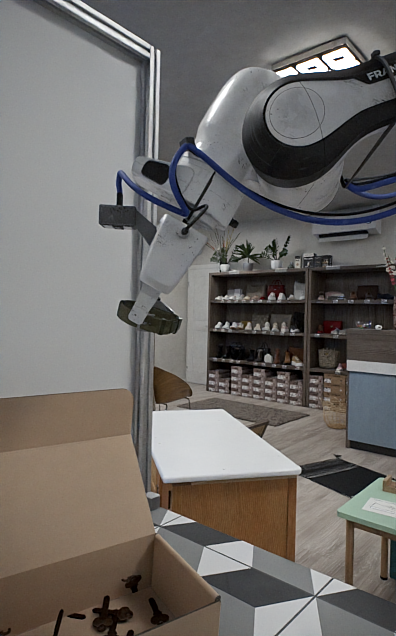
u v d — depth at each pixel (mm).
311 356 6164
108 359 947
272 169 427
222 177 510
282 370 6540
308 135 402
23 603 570
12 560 567
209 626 535
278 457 1591
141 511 679
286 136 406
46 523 608
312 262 6327
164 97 3132
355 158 4258
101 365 933
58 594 595
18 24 785
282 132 406
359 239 6164
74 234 878
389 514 1812
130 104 977
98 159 917
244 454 1617
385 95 407
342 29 2342
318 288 6280
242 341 7349
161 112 3369
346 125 404
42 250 828
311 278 6115
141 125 994
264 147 419
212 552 805
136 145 992
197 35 2422
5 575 554
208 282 7819
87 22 859
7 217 777
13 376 791
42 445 662
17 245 791
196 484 1431
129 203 981
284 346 6855
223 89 526
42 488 630
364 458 4000
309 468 3698
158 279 457
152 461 1885
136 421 996
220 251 7693
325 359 6143
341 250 6326
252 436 1856
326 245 6469
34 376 821
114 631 581
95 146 911
